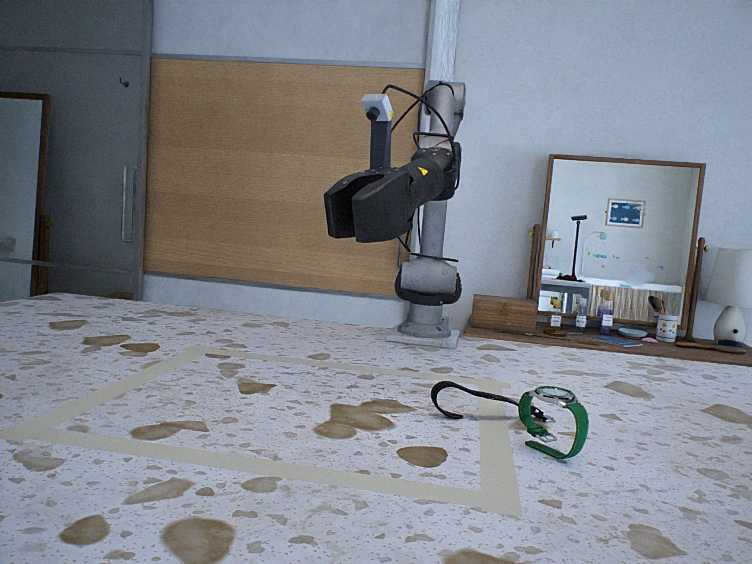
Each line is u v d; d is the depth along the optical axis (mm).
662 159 2579
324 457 672
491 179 2707
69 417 728
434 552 502
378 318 2273
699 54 2518
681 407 968
